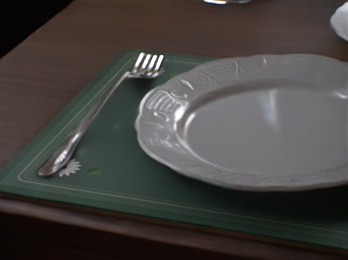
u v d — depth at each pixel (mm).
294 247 637
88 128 782
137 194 693
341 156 711
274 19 967
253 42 922
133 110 805
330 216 656
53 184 711
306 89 804
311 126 752
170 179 708
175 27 964
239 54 901
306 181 661
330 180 657
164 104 775
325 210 662
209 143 738
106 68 879
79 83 867
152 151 703
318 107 778
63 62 908
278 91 806
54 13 1838
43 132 781
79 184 709
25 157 748
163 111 766
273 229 647
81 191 701
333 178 661
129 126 781
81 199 692
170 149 713
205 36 941
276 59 829
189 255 653
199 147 734
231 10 994
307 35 929
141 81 851
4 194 708
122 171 722
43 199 697
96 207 683
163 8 1009
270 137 741
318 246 631
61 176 721
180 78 806
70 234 685
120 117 795
